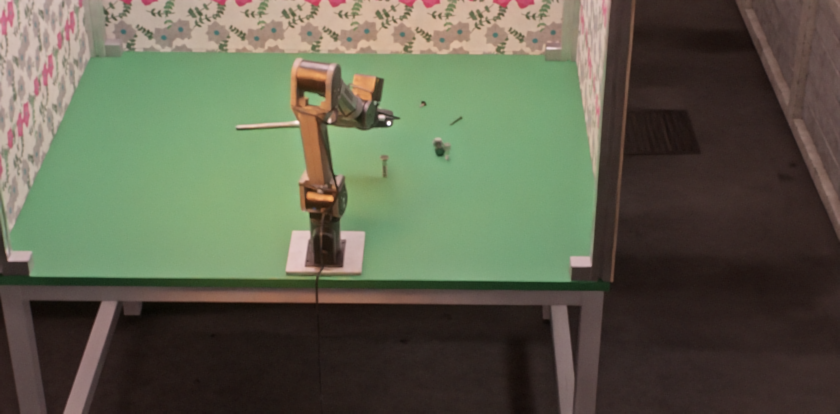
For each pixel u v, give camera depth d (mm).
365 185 3448
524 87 3852
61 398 4122
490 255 3205
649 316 4431
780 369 4221
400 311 4454
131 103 3783
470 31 3980
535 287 3133
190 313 4449
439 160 3542
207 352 4291
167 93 3828
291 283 3141
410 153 3570
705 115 5463
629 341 4329
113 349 4305
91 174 3492
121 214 3346
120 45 3990
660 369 4220
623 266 4649
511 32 3979
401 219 3326
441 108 3758
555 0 3930
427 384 4166
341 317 4430
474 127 3676
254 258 3198
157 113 3739
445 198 3399
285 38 4002
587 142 3612
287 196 3408
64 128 3675
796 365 4236
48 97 3588
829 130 4947
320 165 3044
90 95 3819
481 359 4260
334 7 3953
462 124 3689
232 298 3176
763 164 5168
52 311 4460
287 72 3925
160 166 3522
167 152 3576
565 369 3858
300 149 3587
